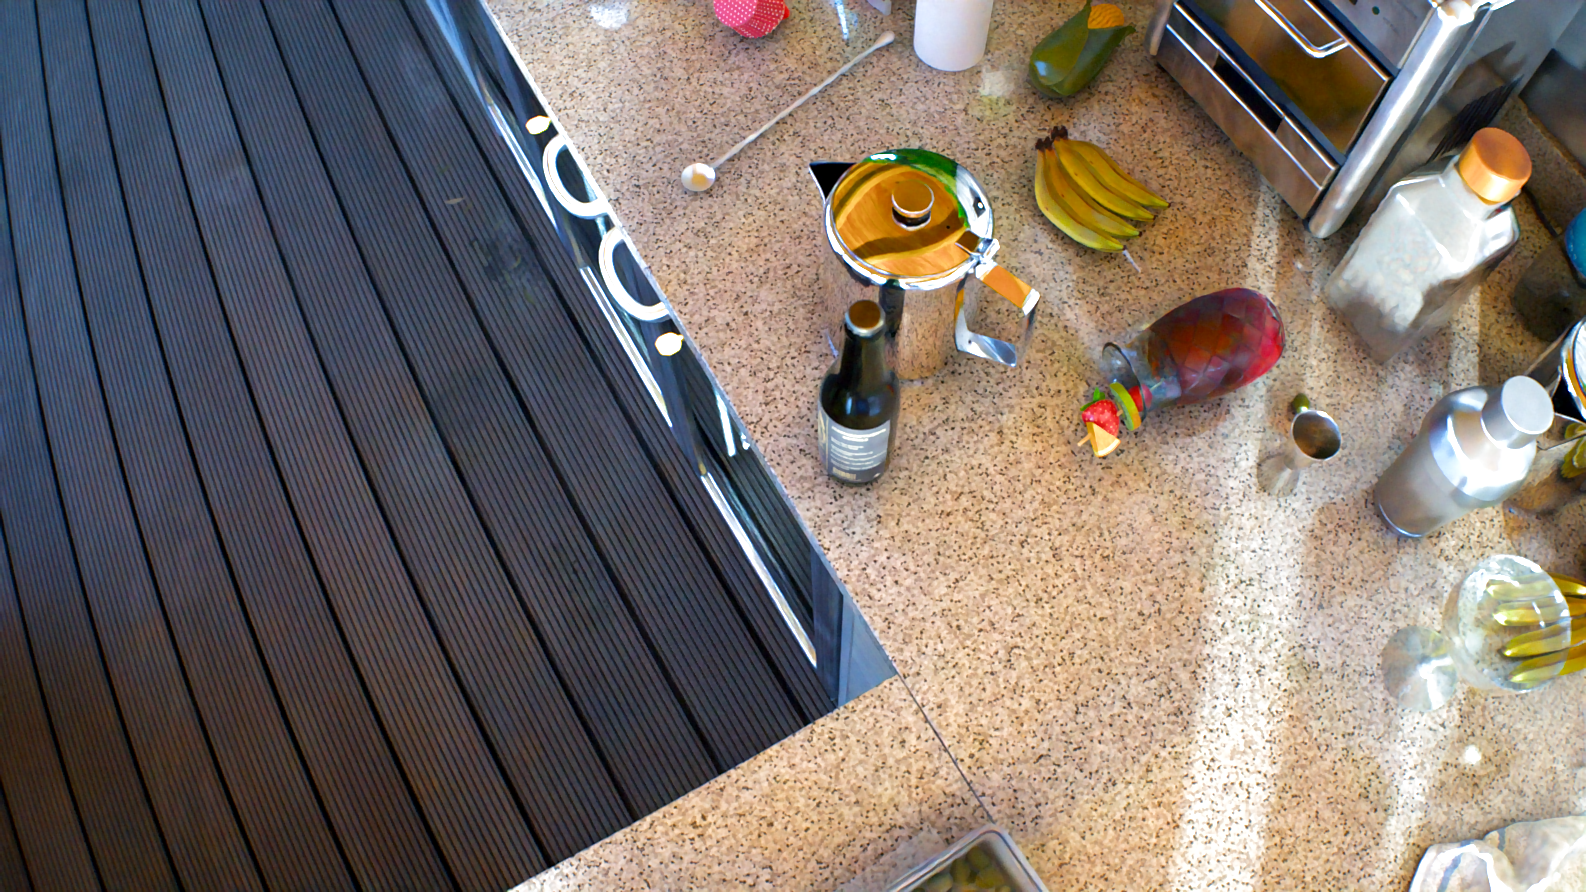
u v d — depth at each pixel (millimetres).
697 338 956
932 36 1037
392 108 2250
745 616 1833
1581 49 884
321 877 1637
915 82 1069
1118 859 783
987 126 1046
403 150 2201
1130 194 992
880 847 790
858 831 795
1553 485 832
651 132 1046
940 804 802
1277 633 849
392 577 1838
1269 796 798
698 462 1685
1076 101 1060
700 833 795
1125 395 873
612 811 1689
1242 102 966
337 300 2058
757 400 933
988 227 807
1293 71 880
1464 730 812
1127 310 965
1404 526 858
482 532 1870
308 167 2192
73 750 1704
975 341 917
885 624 857
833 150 1035
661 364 1457
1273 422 922
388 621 1807
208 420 1961
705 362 948
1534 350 951
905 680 840
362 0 2390
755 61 1081
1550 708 816
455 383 1983
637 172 1027
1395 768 803
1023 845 789
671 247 993
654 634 1802
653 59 1084
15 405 1981
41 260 2122
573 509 1887
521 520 1878
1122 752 815
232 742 1720
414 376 2013
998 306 967
